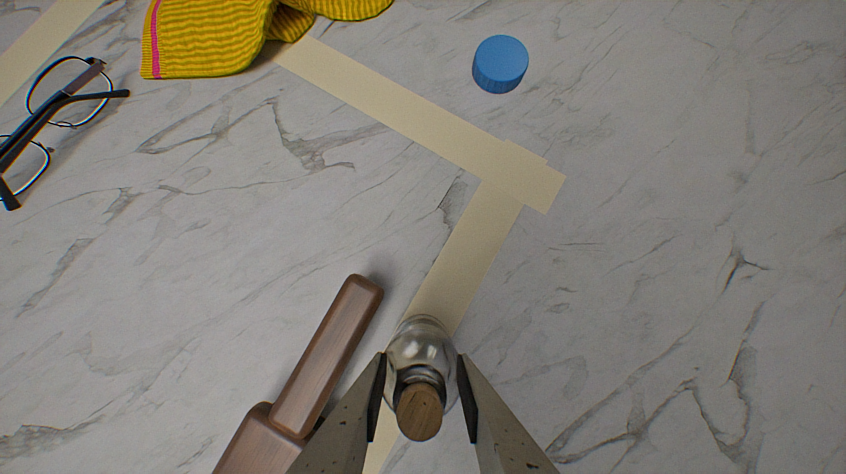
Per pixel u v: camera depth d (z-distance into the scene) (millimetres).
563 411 173
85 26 227
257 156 205
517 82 209
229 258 191
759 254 191
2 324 184
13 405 174
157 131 209
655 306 185
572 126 210
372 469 167
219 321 184
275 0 210
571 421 172
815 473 167
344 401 77
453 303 185
